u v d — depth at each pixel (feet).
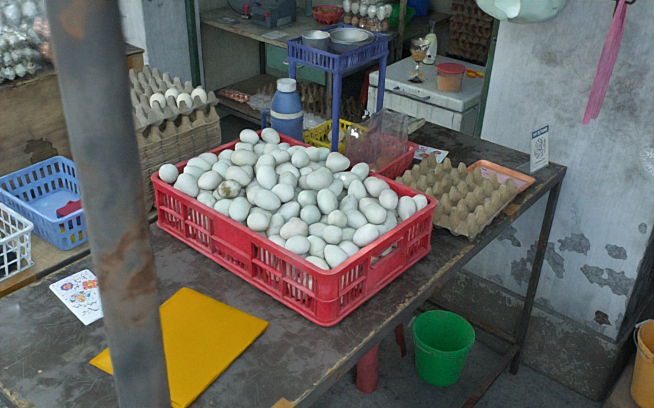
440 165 6.429
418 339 7.907
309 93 11.623
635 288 7.327
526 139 7.333
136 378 1.972
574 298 7.730
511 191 6.252
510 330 8.454
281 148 5.916
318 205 5.103
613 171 6.847
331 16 10.804
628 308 7.448
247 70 12.585
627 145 6.652
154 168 5.722
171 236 5.579
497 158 7.015
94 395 4.086
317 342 4.532
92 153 1.588
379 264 4.853
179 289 4.980
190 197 5.184
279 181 5.176
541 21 6.115
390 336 8.890
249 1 11.206
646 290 8.162
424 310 9.292
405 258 5.144
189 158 5.984
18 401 4.027
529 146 7.342
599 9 6.326
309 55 6.160
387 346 8.725
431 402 7.942
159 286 5.005
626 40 6.277
